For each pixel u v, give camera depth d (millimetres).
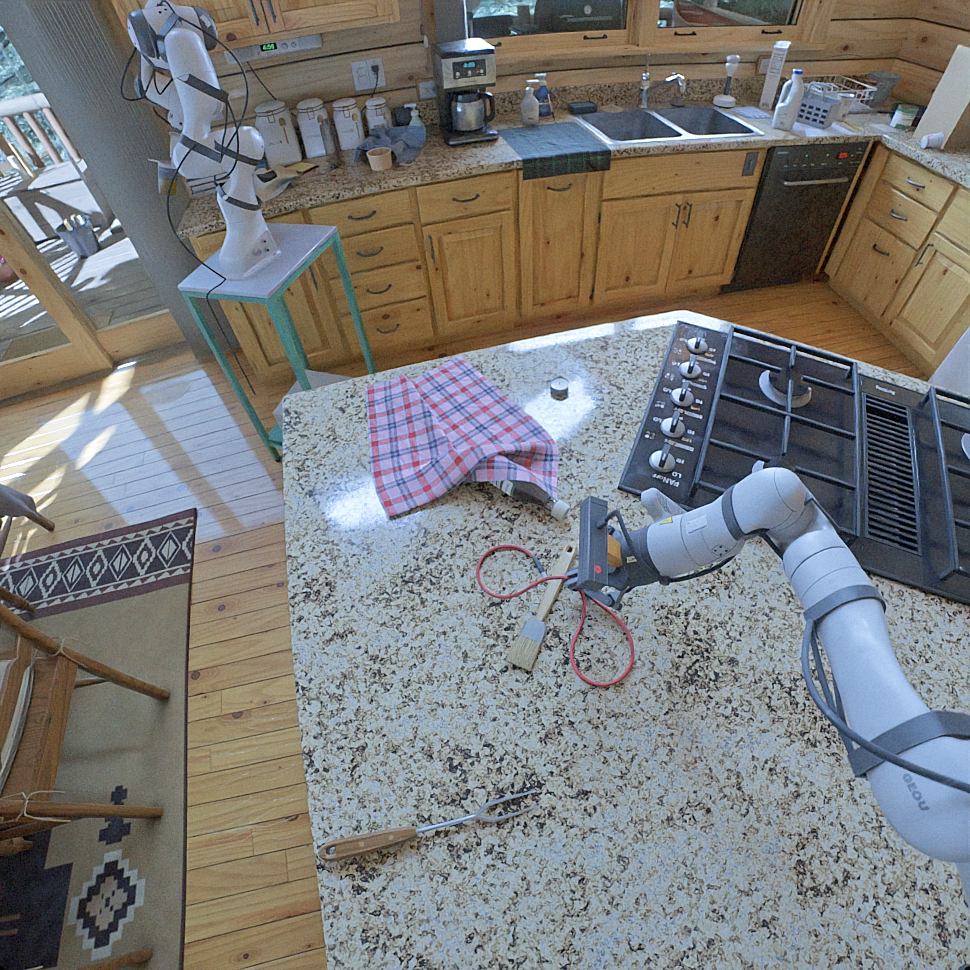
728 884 548
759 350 1121
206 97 1161
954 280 2014
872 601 419
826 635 433
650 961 507
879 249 2349
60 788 1386
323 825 610
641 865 570
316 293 2086
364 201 1847
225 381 2528
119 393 2535
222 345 2619
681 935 520
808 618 448
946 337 2136
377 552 860
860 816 579
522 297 2405
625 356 1129
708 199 2223
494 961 515
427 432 1007
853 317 2672
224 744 1486
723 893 543
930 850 297
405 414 1039
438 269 2170
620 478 931
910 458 925
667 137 2128
